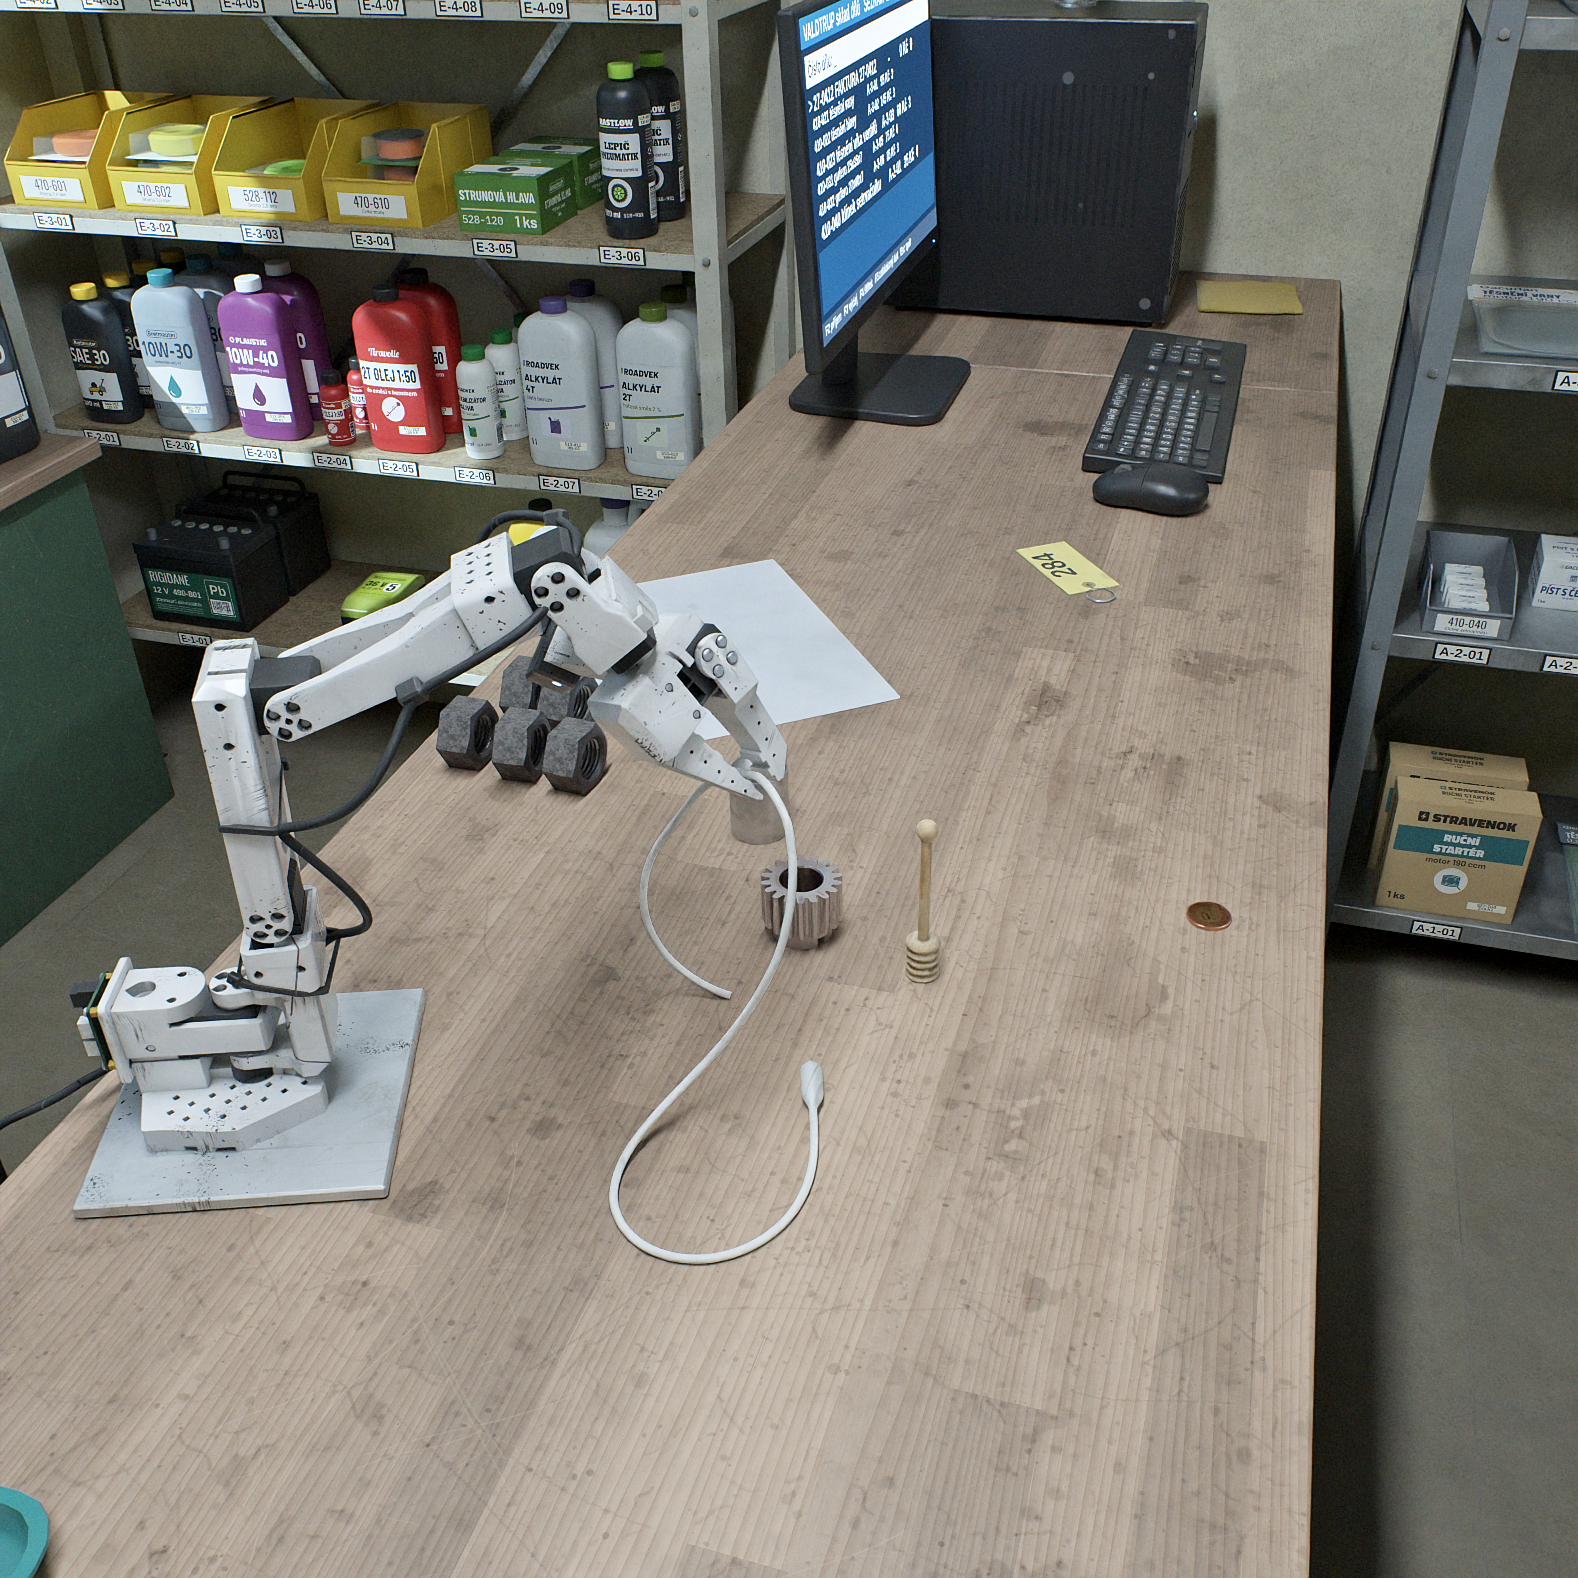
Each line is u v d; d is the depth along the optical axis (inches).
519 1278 29.04
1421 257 83.11
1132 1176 30.89
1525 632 78.46
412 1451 26.05
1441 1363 68.94
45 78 101.24
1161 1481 25.36
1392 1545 61.92
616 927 37.92
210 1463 25.93
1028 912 38.13
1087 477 61.70
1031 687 47.55
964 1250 29.41
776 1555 24.41
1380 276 84.70
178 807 108.61
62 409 106.87
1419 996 89.58
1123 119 72.92
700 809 42.21
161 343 94.45
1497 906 85.84
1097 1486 25.30
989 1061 33.73
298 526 108.79
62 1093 32.31
